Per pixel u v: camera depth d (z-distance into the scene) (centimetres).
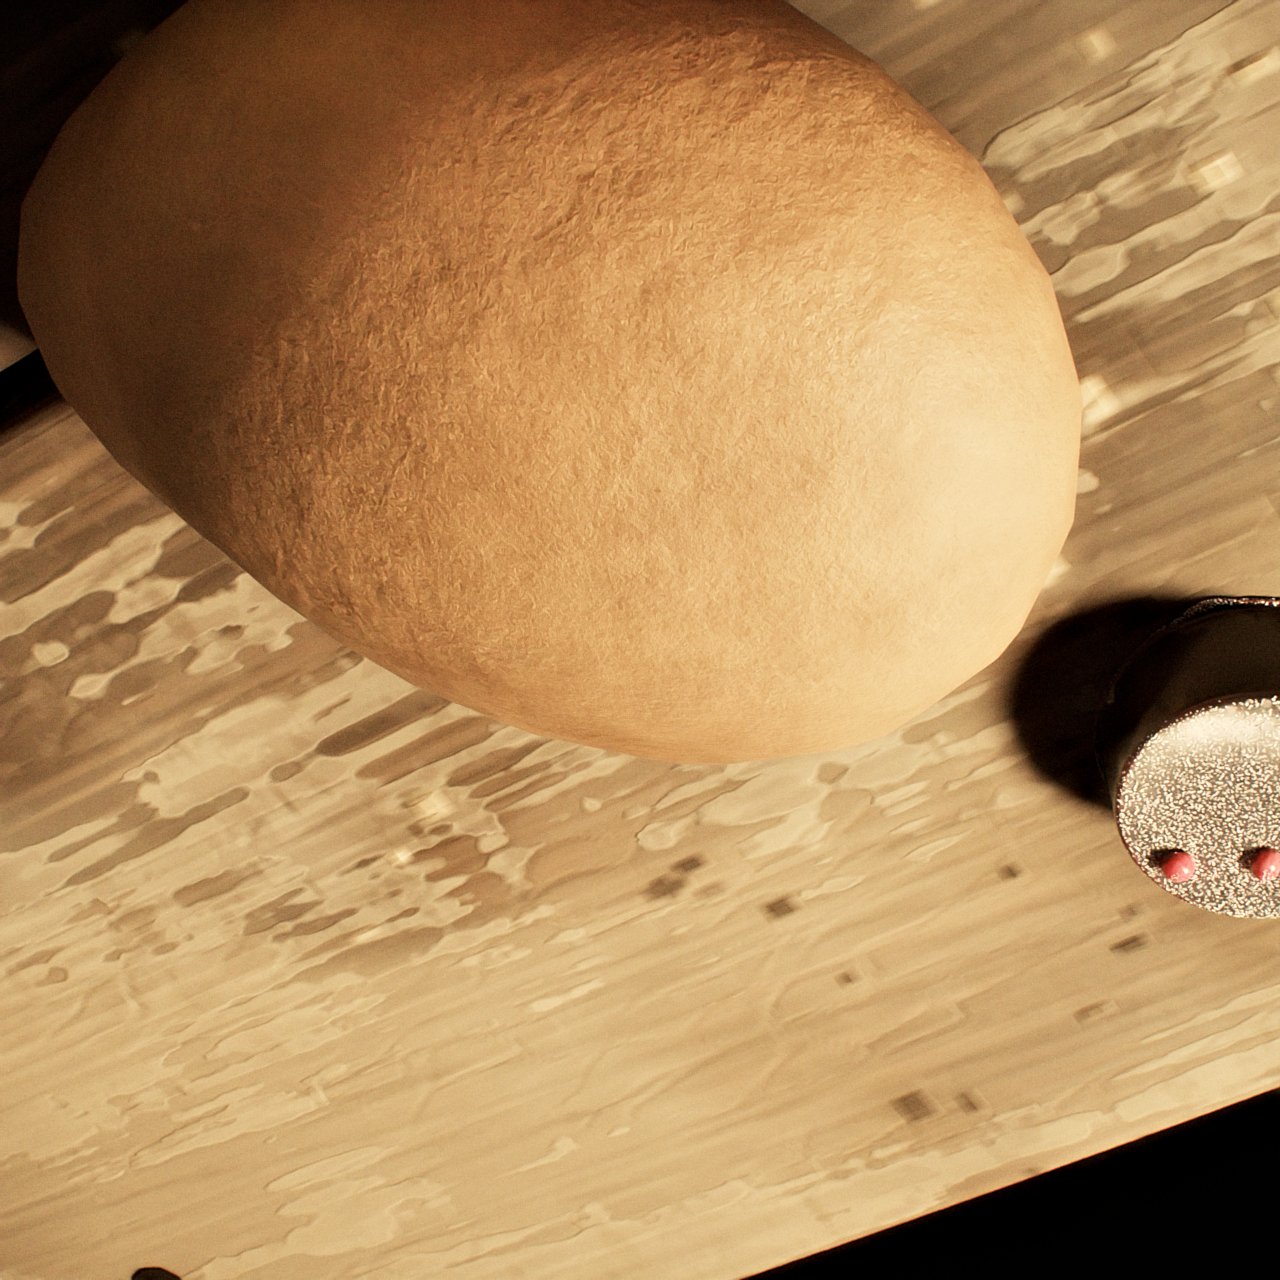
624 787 29.0
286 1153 33.1
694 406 18.9
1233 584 26.4
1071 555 26.5
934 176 19.1
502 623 20.4
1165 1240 158.0
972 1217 161.9
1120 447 25.7
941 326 18.9
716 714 20.6
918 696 20.6
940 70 23.7
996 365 19.1
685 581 19.6
